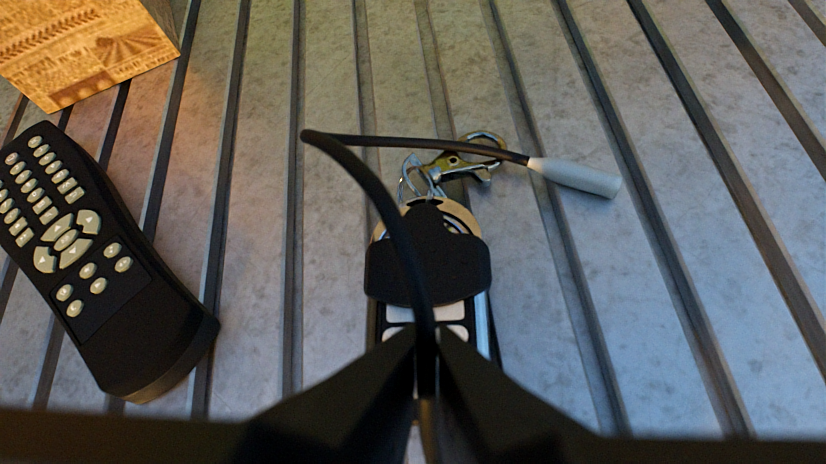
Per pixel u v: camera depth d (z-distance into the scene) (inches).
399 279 6.84
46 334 8.38
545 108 8.93
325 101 9.99
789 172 7.48
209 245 8.77
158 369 6.96
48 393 8.16
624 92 8.80
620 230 7.50
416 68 10.01
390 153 9.02
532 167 8.00
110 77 11.32
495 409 2.41
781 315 6.49
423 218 7.25
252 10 12.04
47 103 11.18
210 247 8.79
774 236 7.08
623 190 7.83
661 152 8.06
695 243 7.19
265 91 10.46
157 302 7.29
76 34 10.34
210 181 9.46
